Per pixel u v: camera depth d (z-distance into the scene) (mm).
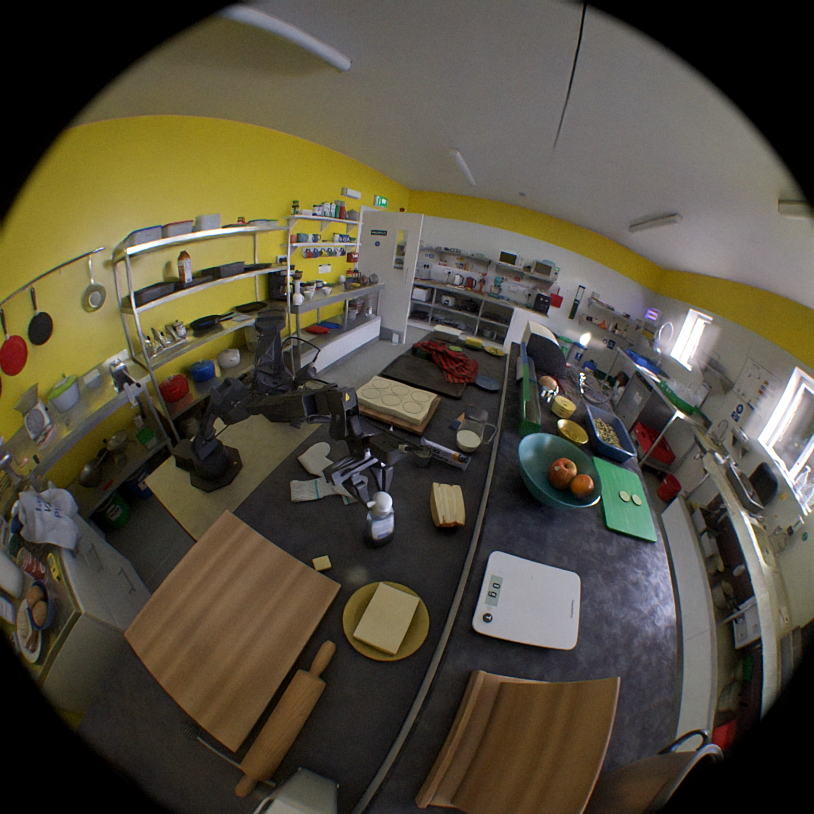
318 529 562
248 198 1381
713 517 1107
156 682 157
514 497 594
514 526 527
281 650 313
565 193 1914
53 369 471
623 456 738
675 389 1991
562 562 458
